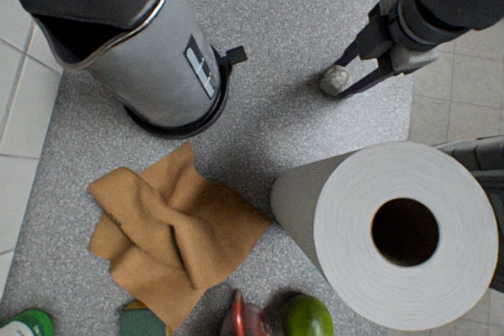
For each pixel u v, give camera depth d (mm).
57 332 341
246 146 370
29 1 159
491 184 607
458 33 189
